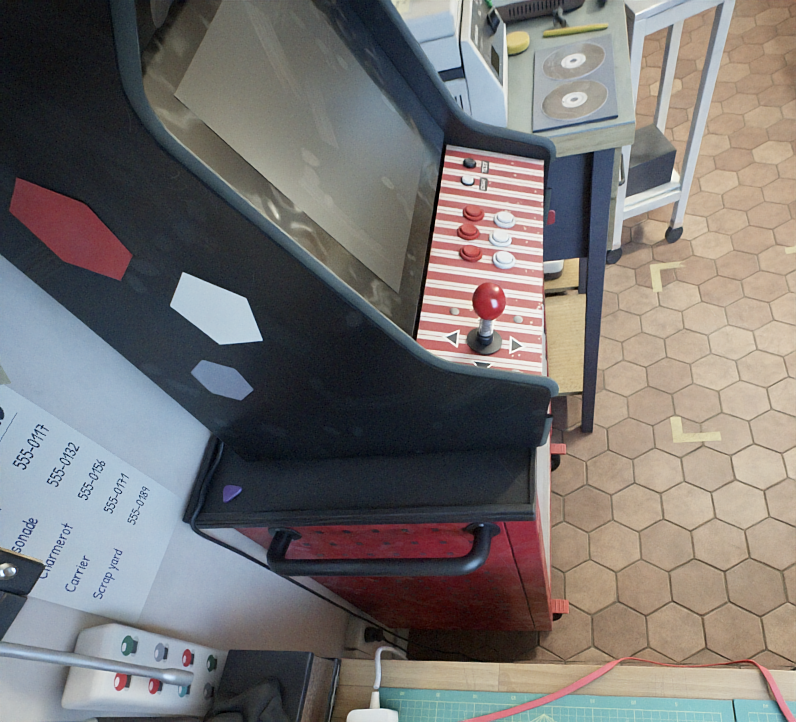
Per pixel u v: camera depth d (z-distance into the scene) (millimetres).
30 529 435
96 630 464
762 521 1395
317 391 481
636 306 1829
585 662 1310
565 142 824
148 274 367
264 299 380
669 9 1318
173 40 347
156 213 323
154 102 324
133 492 534
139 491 541
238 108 374
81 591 477
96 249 350
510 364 484
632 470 1537
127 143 288
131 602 530
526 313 516
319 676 585
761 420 1534
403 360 435
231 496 601
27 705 436
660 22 1334
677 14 1331
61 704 438
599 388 1693
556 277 1715
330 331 407
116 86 264
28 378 440
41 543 444
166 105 330
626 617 1342
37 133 288
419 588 908
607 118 805
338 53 485
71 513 469
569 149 833
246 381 472
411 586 899
